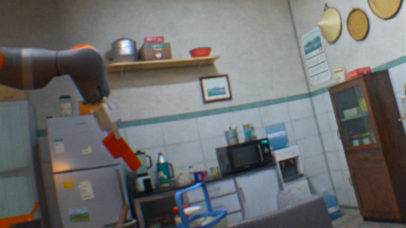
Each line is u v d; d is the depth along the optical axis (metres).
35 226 1.482
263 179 3.482
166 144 3.468
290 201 2.221
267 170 3.548
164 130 3.517
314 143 4.509
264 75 4.500
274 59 4.676
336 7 4.320
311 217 1.947
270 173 3.553
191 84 3.905
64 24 3.277
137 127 3.359
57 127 2.414
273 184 3.518
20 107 2.434
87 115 2.608
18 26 2.955
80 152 2.452
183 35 4.074
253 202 3.316
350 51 4.125
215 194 3.139
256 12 4.796
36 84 0.901
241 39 4.510
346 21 4.121
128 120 3.332
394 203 3.077
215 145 3.777
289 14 5.099
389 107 3.474
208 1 4.439
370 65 3.868
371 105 3.357
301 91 4.719
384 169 3.188
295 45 4.954
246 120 4.116
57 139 2.376
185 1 4.252
